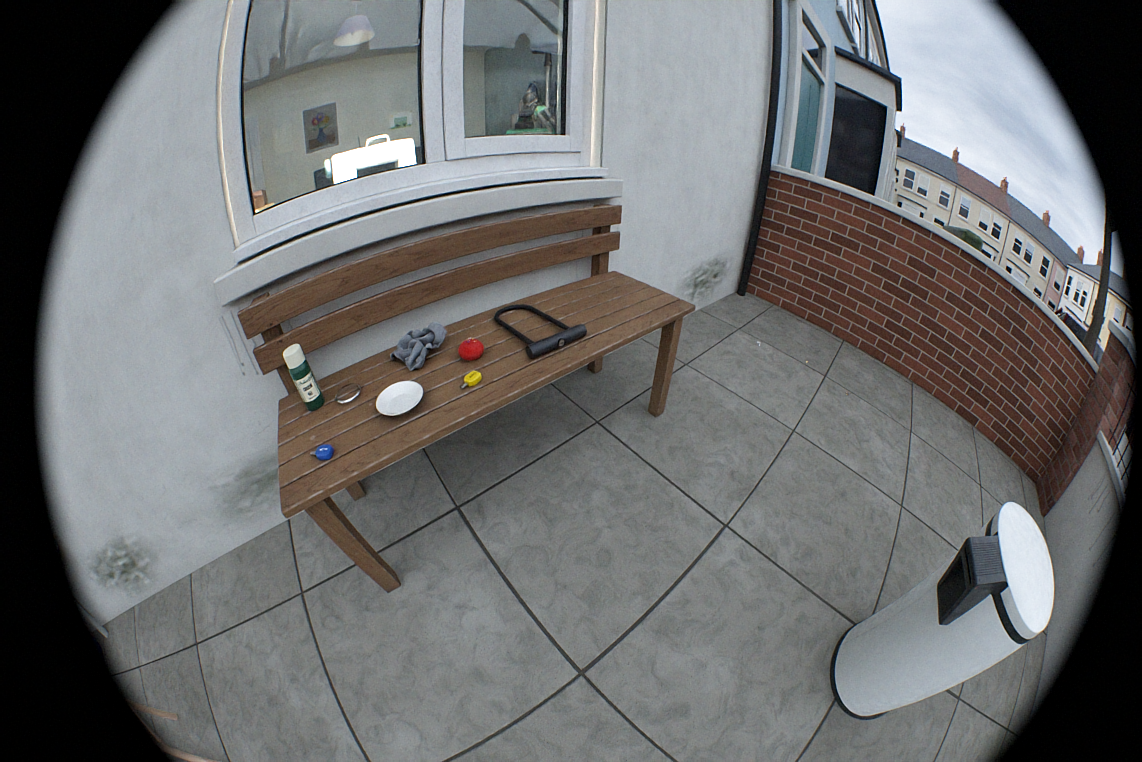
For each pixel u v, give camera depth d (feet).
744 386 4.939
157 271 0.991
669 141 4.088
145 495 1.174
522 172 2.919
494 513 3.215
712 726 1.640
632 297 3.617
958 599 0.789
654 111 3.636
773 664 1.972
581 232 3.944
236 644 1.428
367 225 2.182
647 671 2.068
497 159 2.969
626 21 2.602
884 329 5.495
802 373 5.282
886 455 3.724
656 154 4.066
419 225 2.493
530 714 1.773
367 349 2.824
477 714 1.721
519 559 2.846
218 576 1.883
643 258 4.967
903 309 4.979
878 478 3.422
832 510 3.139
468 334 2.929
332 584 2.338
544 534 3.065
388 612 2.268
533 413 4.374
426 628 2.226
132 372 0.967
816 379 5.158
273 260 1.739
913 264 4.457
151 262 0.910
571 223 3.396
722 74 3.981
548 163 3.368
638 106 3.445
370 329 2.763
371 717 1.484
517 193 2.959
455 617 2.347
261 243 1.633
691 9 2.898
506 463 3.720
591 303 3.460
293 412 2.034
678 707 1.807
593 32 2.667
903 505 3.023
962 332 3.919
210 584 1.754
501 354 2.685
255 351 1.796
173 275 1.143
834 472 3.570
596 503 3.360
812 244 6.182
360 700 1.572
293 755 0.857
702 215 5.482
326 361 2.561
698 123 4.255
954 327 4.060
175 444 1.497
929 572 2.205
